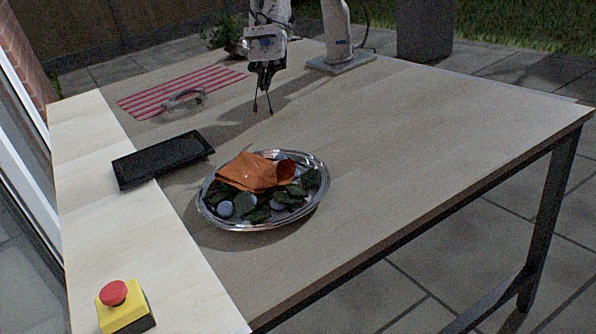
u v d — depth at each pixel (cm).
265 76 99.8
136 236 80.6
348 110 112.6
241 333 58.3
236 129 115.6
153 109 142.4
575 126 88.3
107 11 592.0
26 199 120.5
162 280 68.6
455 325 107.7
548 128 86.4
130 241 79.6
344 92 124.2
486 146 84.9
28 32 552.8
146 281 69.1
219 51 197.2
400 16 336.5
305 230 72.8
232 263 69.0
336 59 144.2
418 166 83.3
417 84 119.1
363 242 67.5
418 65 132.9
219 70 168.6
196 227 79.5
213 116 127.2
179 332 58.7
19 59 198.9
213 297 63.2
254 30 98.3
